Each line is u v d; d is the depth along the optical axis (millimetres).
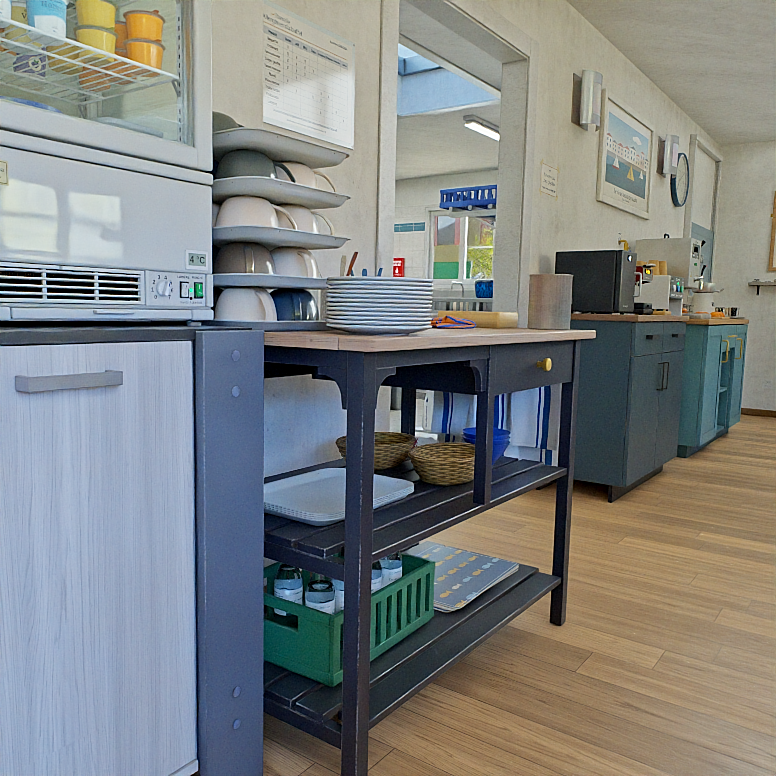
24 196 1037
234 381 1224
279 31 2010
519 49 3176
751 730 1569
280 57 2021
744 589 2378
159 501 1149
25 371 954
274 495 1589
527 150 3325
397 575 1693
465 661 1850
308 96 2126
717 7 3598
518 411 2178
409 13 3754
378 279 1238
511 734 1535
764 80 4696
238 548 1265
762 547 2814
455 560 2129
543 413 2143
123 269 1213
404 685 1440
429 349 1371
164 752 1202
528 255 3431
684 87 4877
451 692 1698
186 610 1214
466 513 1547
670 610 2196
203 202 1298
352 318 1257
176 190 1249
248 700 1319
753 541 2886
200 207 1294
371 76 2368
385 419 2583
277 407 2143
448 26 2913
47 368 979
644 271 3576
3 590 956
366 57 2338
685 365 4466
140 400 1104
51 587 1011
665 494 3608
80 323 1308
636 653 1913
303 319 1484
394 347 1201
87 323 1317
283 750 1463
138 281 1209
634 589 2357
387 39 2401
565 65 3617
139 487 1116
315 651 1437
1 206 1012
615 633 2030
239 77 1705
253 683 1326
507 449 2232
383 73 2399
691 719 1607
